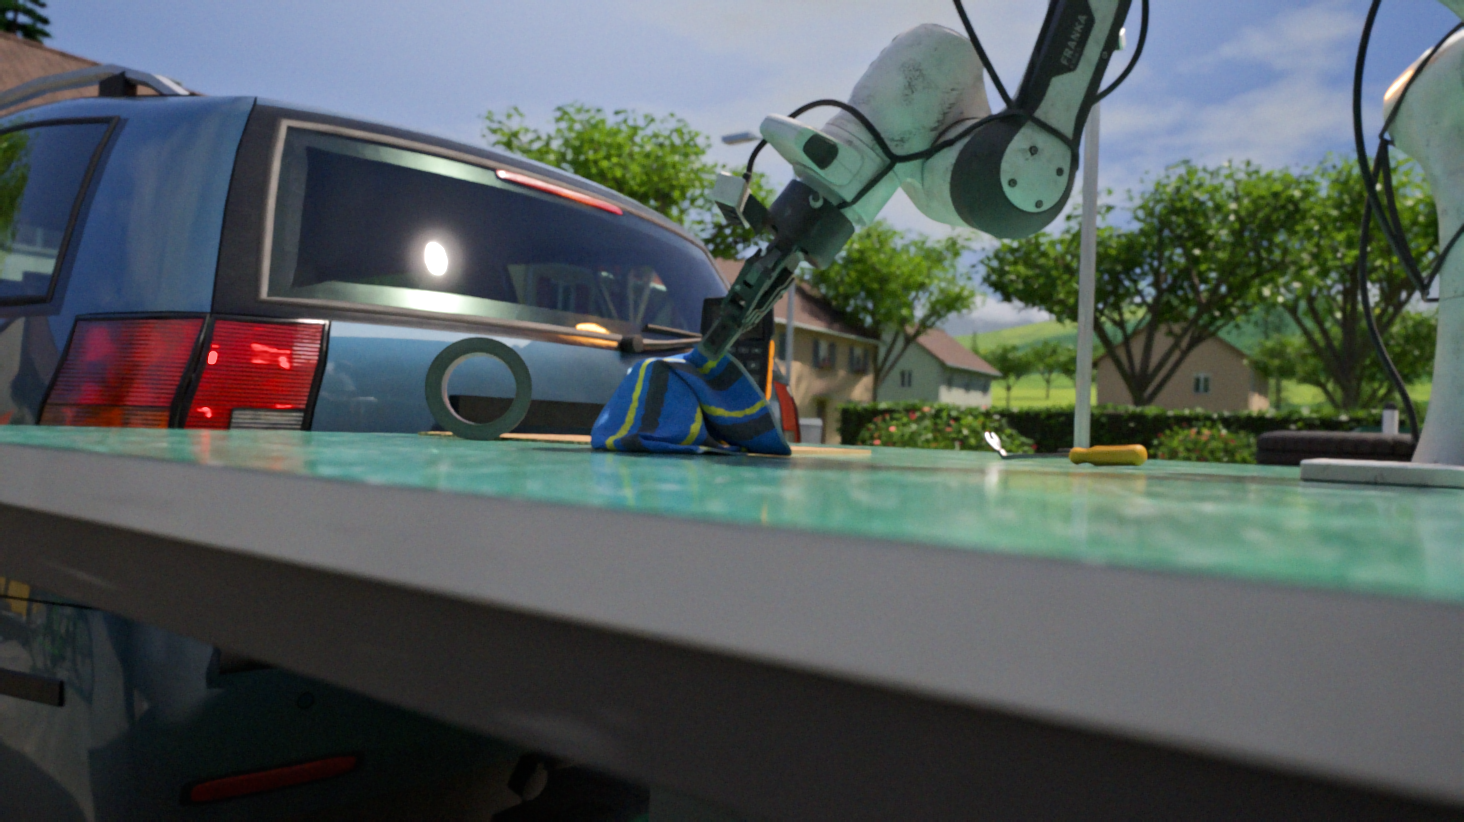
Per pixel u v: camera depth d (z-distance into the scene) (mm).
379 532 319
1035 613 193
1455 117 800
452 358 1003
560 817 2093
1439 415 785
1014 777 204
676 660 258
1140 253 18826
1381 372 40534
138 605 438
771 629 229
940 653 204
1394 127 875
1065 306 17665
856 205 813
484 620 302
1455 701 154
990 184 755
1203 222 18121
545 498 278
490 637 300
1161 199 18617
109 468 438
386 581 332
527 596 277
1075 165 777
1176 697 177
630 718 266
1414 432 841
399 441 842
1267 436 2577
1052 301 17175
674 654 258
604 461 572
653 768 261
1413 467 701
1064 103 759
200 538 388
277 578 372
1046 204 764
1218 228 19613
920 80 798
